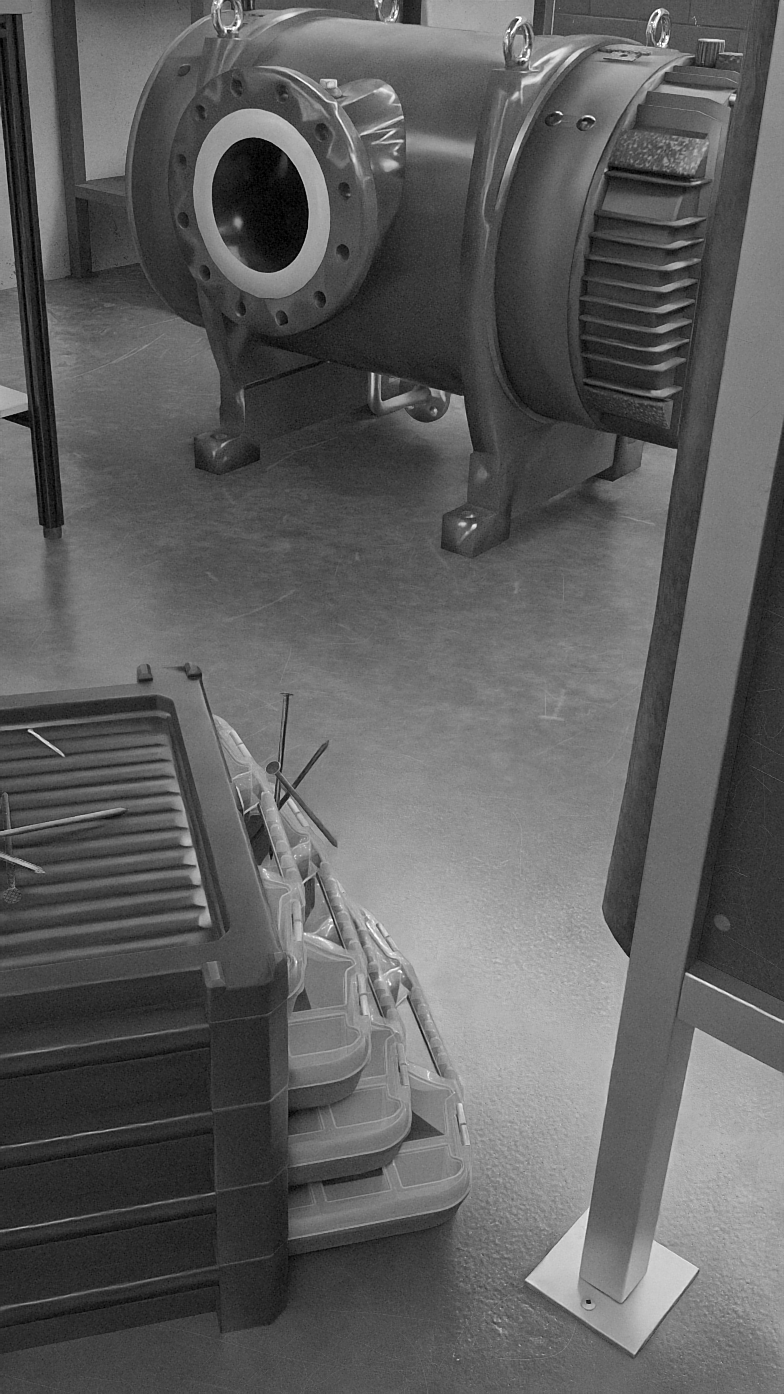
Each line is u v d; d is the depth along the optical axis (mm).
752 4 736
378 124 2105
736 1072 1298
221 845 1006
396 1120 1036
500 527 2336
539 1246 1120
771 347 708
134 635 2013
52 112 3639
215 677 1914
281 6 4119
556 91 2029
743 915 876
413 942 1443
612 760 1767
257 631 2039
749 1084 1285
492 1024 1341
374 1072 1138
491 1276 1094
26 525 2344
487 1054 1306
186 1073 929
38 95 3589
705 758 829
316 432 2808
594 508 2509
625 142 1941
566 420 2270
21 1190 943
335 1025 1023
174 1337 1037
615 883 1016
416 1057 1299
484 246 2054
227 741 1220
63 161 3694
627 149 1937
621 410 2106
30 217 2054
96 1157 946
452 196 2074
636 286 1950
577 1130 1229
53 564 2213
